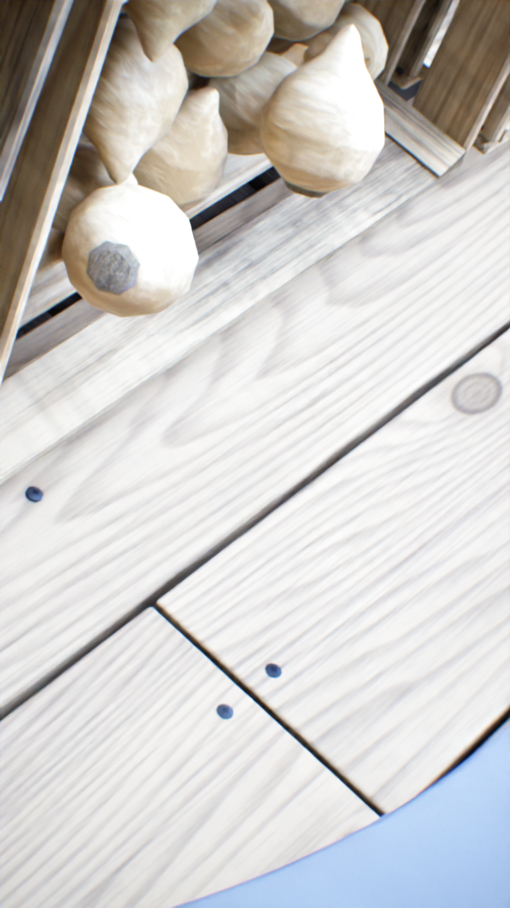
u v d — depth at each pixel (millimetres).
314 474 873
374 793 774
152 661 780
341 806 766
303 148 786
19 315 673
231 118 830
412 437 891
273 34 811
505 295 966
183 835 738
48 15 556
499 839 88
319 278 935
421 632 827
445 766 792
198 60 772
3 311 670
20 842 717
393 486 870
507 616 846
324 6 799
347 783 776
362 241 959
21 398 783
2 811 722
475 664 826
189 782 752
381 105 797
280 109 789
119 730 757
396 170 919
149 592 801
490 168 1019
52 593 786
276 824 753
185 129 789
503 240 989
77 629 780
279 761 770
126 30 731
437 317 943
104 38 586
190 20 701
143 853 729
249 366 889
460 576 851
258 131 831
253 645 799
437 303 948
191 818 743
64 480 821
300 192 805
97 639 787
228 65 773
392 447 884
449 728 803
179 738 763
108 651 777
